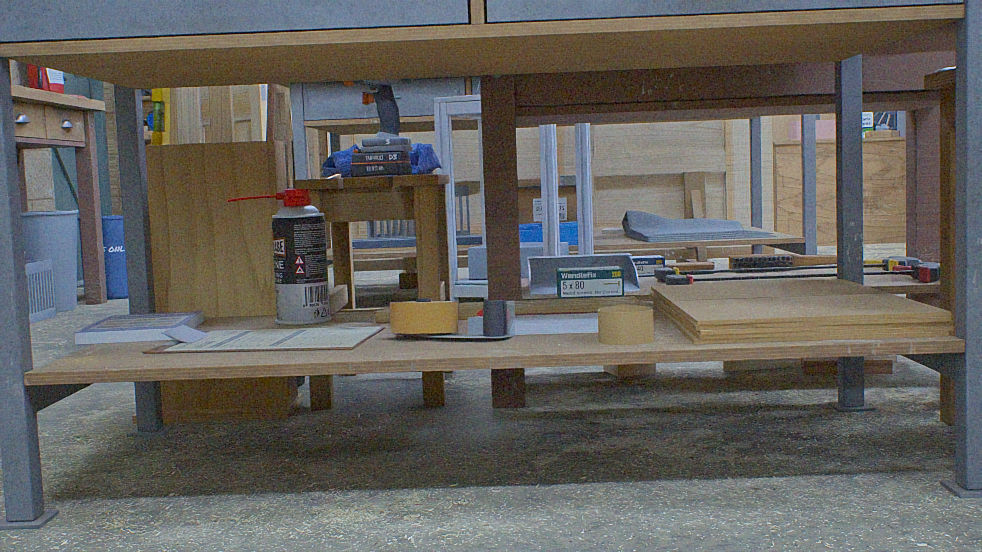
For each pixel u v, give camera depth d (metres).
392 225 4.968
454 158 4.936
